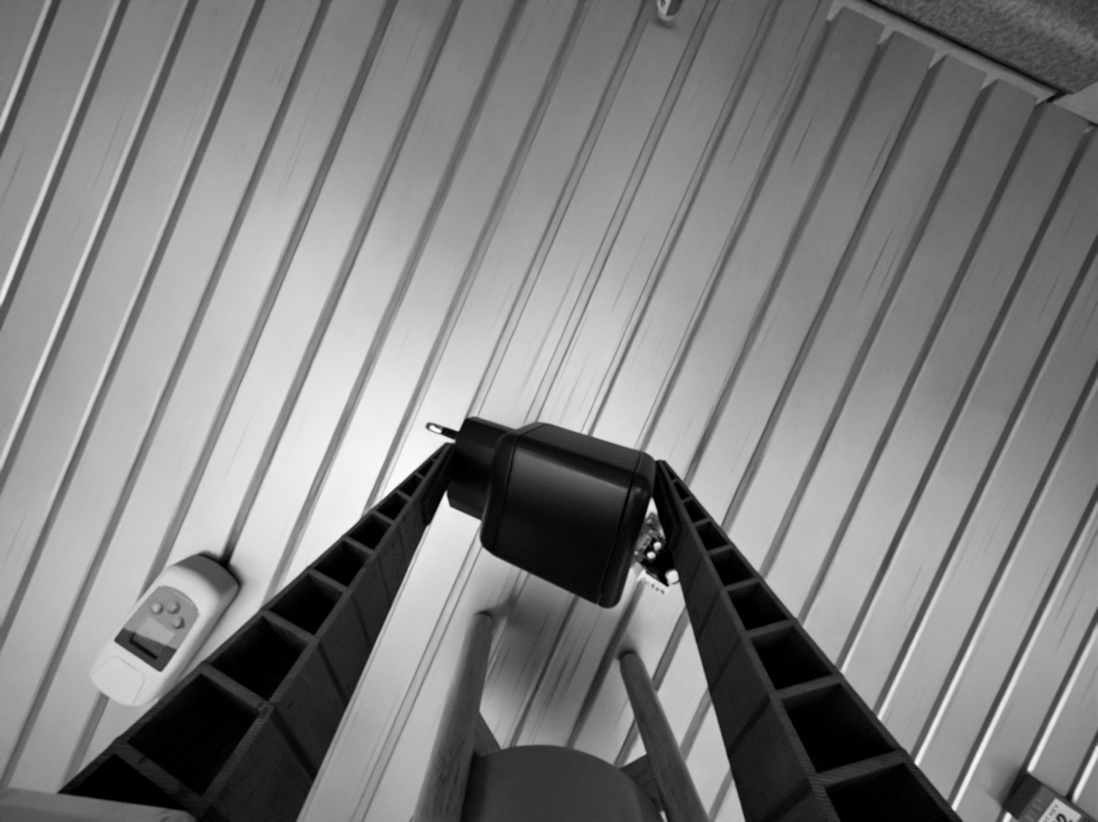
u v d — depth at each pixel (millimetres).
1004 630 306
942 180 300
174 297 286
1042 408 301
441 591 297
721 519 299
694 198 292
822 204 292
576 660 301
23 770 296
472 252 289
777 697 55
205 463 300
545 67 285
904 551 303
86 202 282
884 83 290
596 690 305
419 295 289
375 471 293
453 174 298
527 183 288
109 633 294
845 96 290
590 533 97
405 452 293
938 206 294
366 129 284
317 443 291
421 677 311
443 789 163
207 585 272
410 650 298
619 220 302
